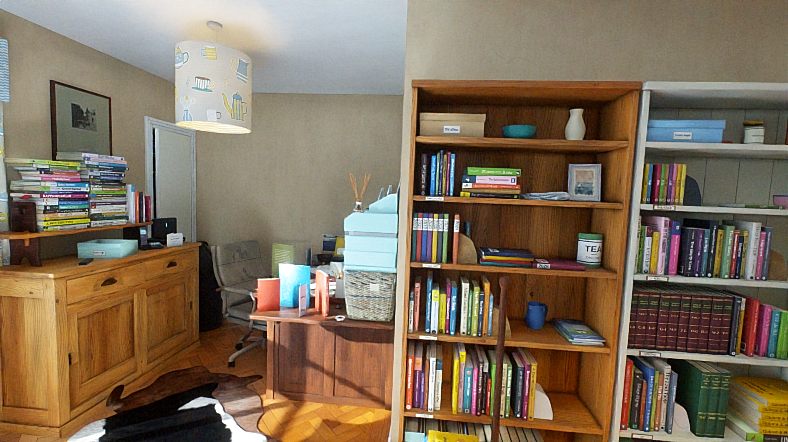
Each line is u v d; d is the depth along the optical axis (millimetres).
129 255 2471
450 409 1598
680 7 1617
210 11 2020
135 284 2488
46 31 2330
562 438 1786
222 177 3829
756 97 1422
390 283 1992
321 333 2391
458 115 1484
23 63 2209
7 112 2137
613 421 1497
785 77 1598
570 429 1507
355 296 2019
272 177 3776
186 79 2006
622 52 1654
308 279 2209
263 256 3851
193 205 3839
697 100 1494
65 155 2320
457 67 1728
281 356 2430
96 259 2317
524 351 1637
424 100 1663
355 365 2385
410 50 1743
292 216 3787
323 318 2061
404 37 2262
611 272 1462
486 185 1485
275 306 2154
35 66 2275
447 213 1588
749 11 1592
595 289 1622
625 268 1459
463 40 1716
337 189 3720
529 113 1687
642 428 1498
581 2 1655
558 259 1616
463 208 1748
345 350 2383
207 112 2022
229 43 2464
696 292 1491
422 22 1728
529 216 1722
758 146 1360
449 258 1639
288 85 3416
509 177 1472
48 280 1947
